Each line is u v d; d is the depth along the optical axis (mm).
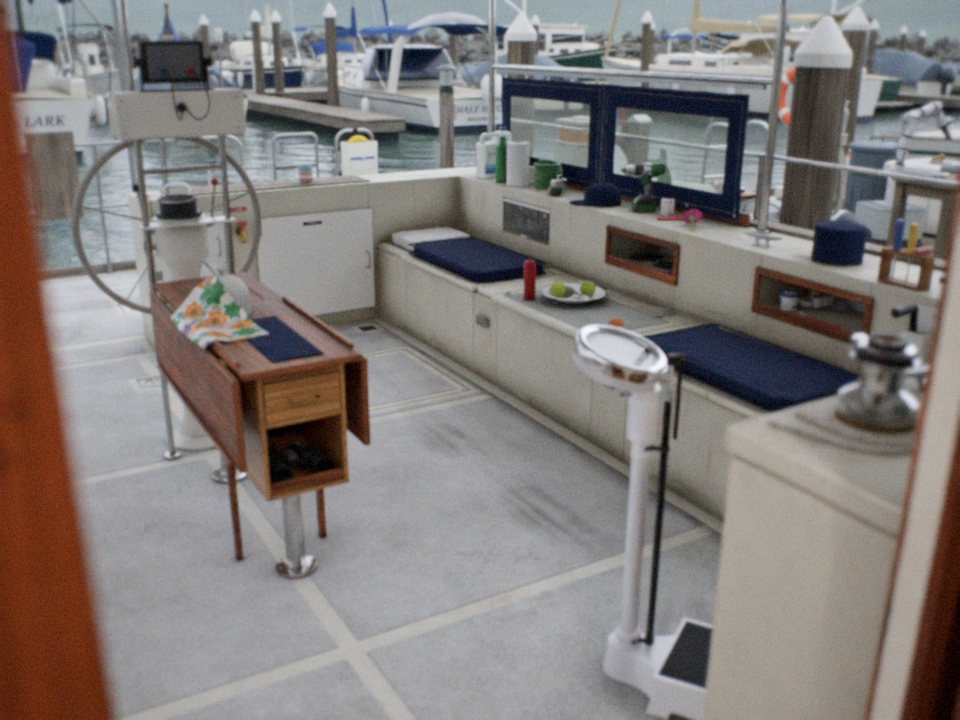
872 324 3147
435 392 4325
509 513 3226
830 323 3367
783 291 3593
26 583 526
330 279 5234
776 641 1549
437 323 4833
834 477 1390
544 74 5086
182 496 3328
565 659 2463
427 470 3544
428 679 2382
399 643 2525
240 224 4834
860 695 1407
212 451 3698
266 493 2569
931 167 7692
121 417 4018
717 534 3092
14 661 535
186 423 3753
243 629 2579
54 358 499
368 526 3134
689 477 3286
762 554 1546
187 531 3091
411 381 4462
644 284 4167
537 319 3947
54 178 6090
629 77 4481
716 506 3186
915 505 1200
